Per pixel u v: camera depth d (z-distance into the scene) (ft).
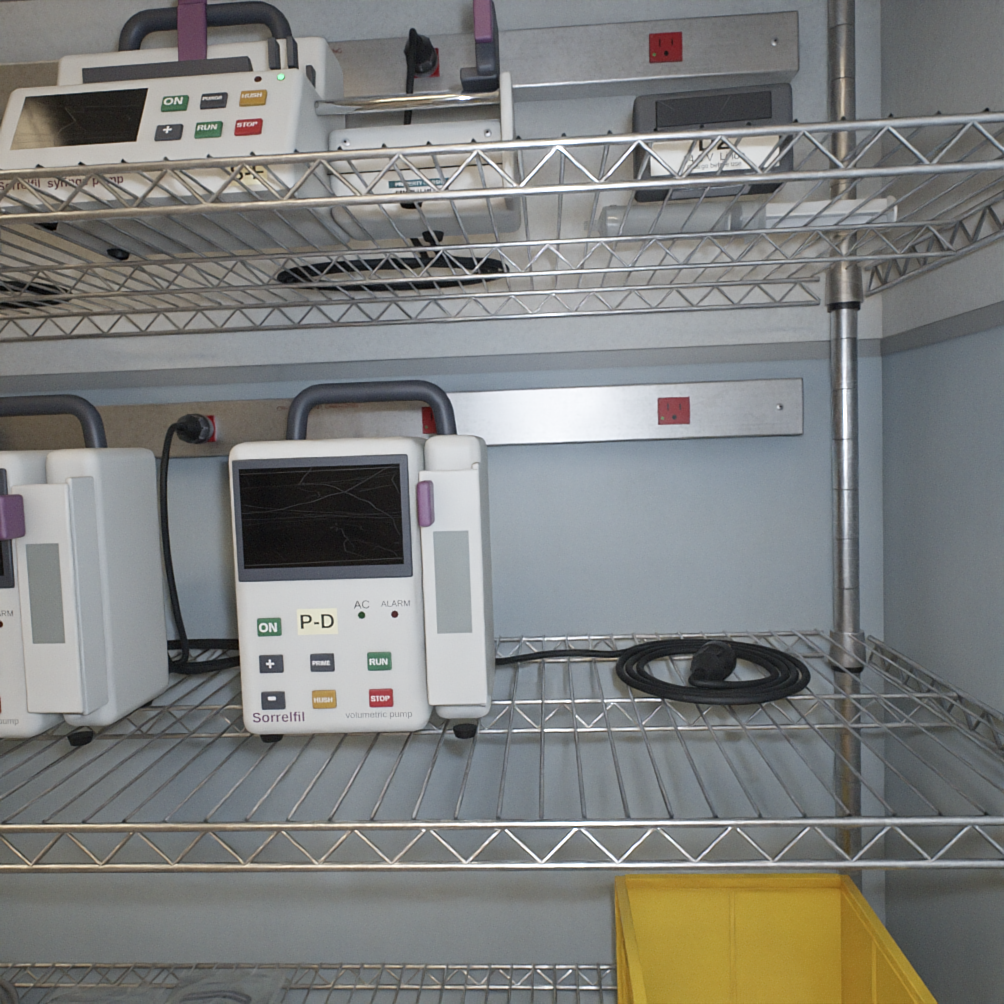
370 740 3.235
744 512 3.092
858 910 2.373
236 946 3.325
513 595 3.164
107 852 3.331
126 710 2.157
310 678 1.957
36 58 3.139
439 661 1.913
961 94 2.406
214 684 3.258
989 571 2.330
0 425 3.107
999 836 2.322
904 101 2.779
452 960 3.275
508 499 3.141
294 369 3.148
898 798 3.003
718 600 3.119
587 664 3.165
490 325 3.104
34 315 3.064
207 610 3.239
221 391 3.178
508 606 3.168
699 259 3.043
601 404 2.970
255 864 1.601
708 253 3.040
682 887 2.546
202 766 3.283
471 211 2.063
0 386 3.220
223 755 3.275
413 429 3.016
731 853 3.180
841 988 2.540
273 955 3.318
